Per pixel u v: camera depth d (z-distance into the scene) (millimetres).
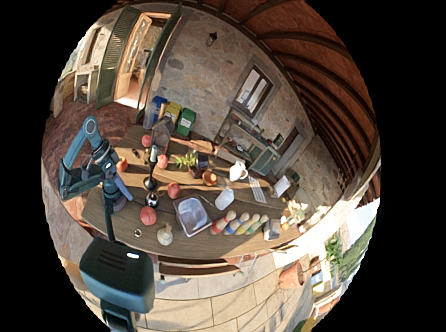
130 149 645
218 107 2658
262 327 445
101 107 1530
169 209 566
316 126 2810
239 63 1957
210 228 594
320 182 2799
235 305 767
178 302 613
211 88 2338
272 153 3160
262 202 1121
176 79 2088
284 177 1443
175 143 975
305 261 1843
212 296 802
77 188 126
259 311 708
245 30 1315
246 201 985
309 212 2971
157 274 735
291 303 773
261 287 1047
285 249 706
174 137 2392
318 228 981
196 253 480
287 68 1738
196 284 848
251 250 643
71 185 99
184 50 1662
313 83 1078
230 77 2189
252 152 3569
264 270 1298
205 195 777
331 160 2396
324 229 863
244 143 3426
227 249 576
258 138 2957
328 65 358
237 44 1637
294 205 1588
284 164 4270
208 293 814
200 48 1684
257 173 3621
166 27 913
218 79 2206
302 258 1885
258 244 707
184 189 713
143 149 719
